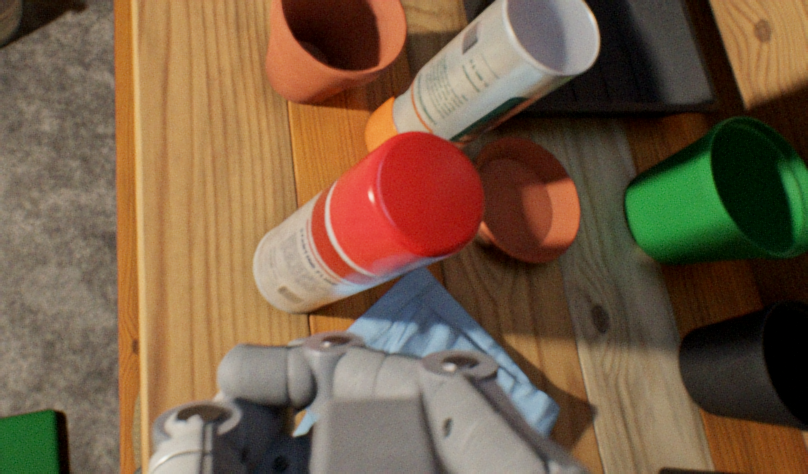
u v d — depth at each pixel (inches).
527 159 23.79
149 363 17.48
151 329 17.77
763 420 21.49
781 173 23.60
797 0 25.13
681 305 24.64
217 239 19.21
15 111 51.62
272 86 21.48
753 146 23.80
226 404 6.37
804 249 21.67
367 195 12.60
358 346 6.55
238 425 6.00
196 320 18.26
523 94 16.25
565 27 16.10
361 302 20.16
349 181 13.57
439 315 20.68
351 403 3.41
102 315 49.07
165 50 20.57
